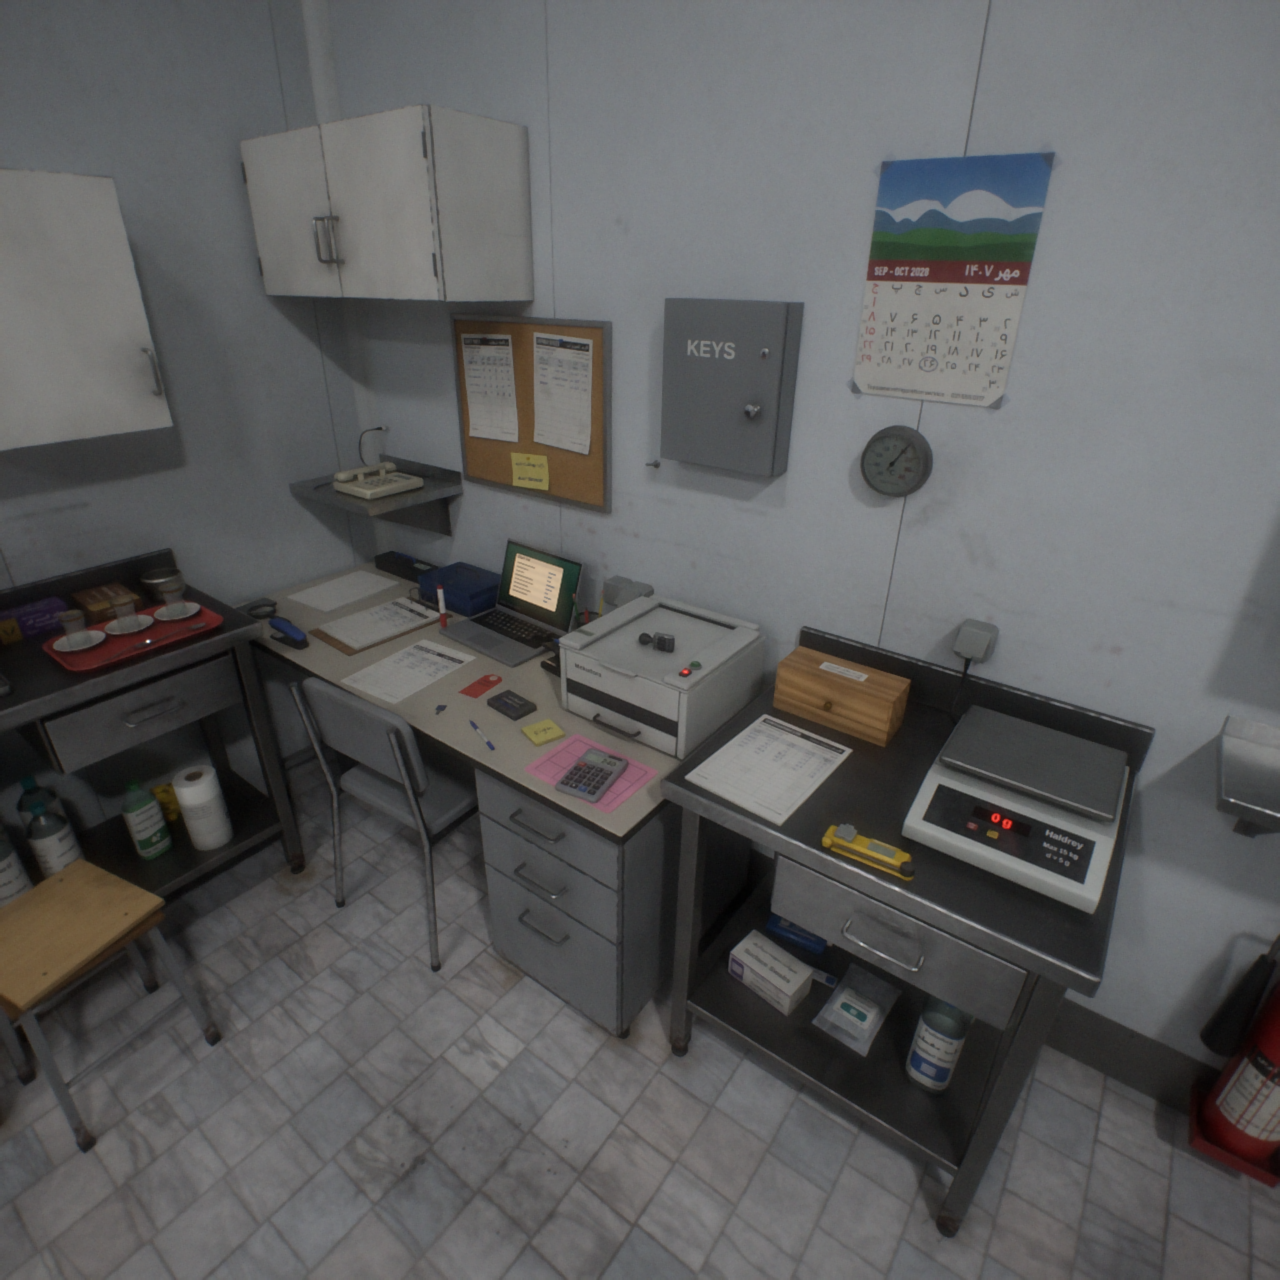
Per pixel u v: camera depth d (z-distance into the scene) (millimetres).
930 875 1166
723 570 1876
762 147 1450
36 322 1528
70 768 1644
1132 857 1508
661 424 1722
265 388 2218
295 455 2357
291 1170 1501
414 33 1854
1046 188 1199
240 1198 1448
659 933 1746
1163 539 1281
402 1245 1386
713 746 1483
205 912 2120
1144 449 1251
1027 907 1107
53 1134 1541
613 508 2023
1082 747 1301
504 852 1725
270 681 2509
